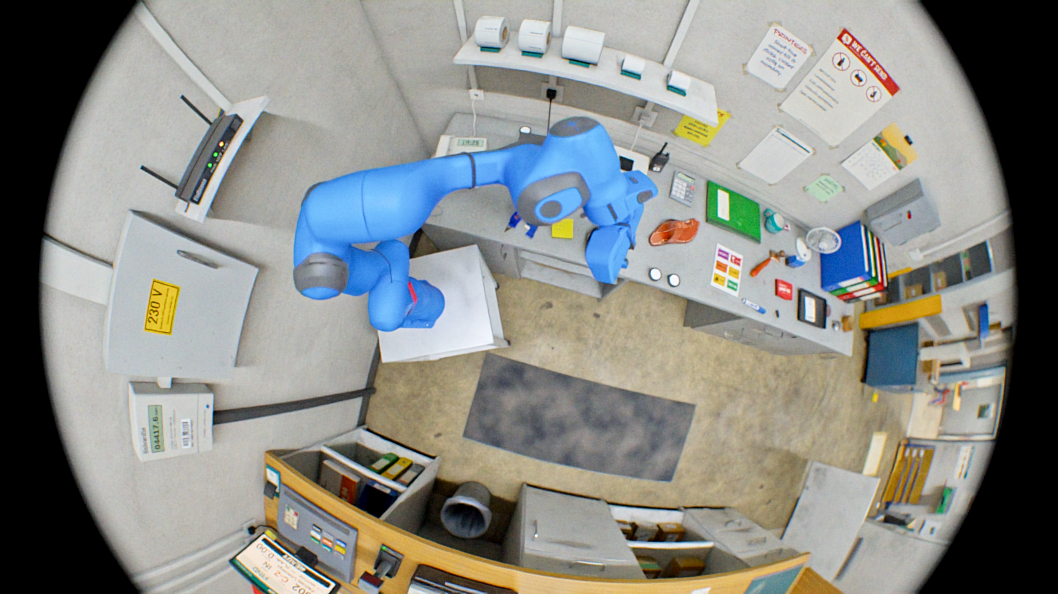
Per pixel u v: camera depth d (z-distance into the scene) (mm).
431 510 1568
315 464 1116
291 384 956
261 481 740
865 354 1699
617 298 1820
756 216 1096
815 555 911
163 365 314
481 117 1204
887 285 740
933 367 769
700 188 1138
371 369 1660
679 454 1624
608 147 380
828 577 634
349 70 762
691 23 515
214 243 506
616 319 1797
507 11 653
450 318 1088
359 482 1125
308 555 624
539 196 401
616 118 1019
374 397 1708
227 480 552
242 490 620
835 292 1006
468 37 773
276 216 727
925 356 846
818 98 491
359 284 601
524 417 1686
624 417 1680
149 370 266
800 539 1169
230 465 584
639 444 1645
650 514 1458
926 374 872
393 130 1201
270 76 471
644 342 1769
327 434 1256
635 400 1698
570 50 632
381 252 699
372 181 351
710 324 1463
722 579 669
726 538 1041
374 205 352
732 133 845
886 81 230
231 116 339
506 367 1742
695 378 1721
